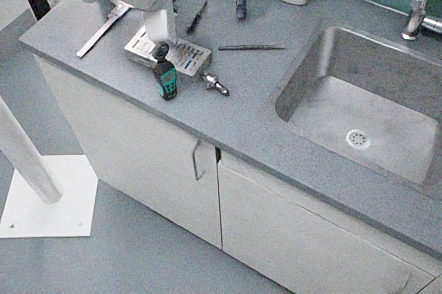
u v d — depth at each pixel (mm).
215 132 1079
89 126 1531
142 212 1976
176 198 1601
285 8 1296
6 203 2003
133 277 1828
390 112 1315
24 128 2228
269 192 1170
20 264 1869
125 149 1509
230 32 1251
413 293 1155
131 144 1446
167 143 1288
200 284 1806
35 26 1283
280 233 1331
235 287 1796
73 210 1976
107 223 1953
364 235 1068
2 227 1944
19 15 2403
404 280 1082
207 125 1090
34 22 2506
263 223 1344
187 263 1852
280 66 1182
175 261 1858
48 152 2151
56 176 2067
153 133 1288
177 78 1168
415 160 1229
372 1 1296
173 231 1926
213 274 1826
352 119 1312
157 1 958
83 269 1851
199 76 1165
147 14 1010
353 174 1010
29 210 1982
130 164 1595
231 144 1060
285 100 1192
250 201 1277
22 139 1636
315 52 1266
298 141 1059
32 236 1920
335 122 1307
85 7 1319
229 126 1087
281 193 1138
